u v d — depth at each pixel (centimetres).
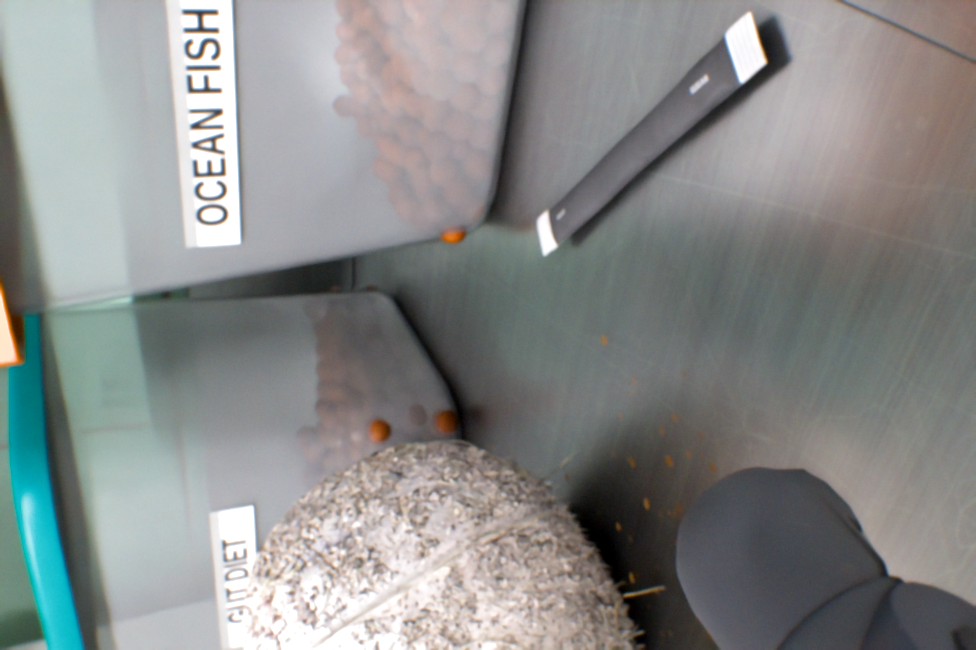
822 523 8.3
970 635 7.3
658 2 22.2
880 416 17.6
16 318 29.9
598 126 25.6
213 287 49.3
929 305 16.2
